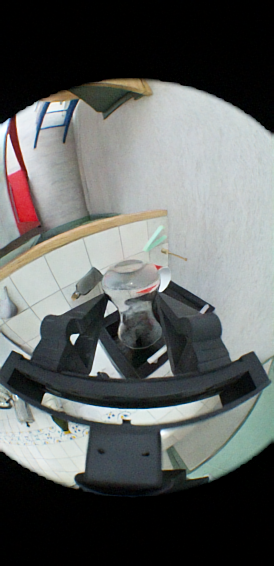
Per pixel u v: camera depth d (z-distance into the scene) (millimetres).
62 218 876
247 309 286
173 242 445
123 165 404
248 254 231
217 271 342
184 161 225
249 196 153
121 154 365
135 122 193
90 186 737
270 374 147
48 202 731
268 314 218
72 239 258
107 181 557
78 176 747
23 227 211
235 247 257
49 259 246
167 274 367
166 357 278
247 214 184
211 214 270
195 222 328
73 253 276
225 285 335
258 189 121
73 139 481
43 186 628
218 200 230
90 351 89
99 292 376
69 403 406
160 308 114
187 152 196
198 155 181
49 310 298
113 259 352
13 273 201
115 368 274
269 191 98
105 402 50
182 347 88
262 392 123
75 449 194
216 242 302
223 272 324
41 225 793
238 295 303
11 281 203
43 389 51
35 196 635
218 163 159
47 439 197
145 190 410
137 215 324
